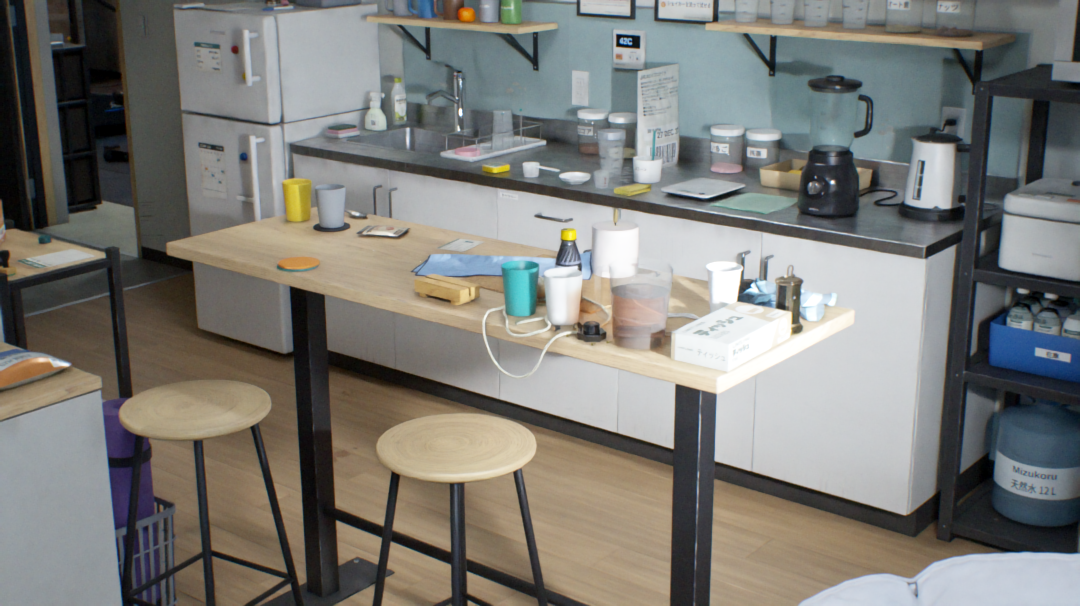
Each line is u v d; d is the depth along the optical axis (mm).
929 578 1896
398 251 3204
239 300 5413
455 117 5225
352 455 4491
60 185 7476
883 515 3952
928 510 3954
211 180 5350
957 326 3713
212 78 5209
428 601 3585
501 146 4947
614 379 4369
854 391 3841
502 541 3904
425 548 3325
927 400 3796
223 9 5159
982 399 4126
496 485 4262
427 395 5002
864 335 3782
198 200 5432
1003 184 4038
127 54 6541
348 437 4635
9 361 2810
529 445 2806
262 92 5050
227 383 3163
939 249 3674
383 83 5533
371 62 5393
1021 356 3705
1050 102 3911
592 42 4851
